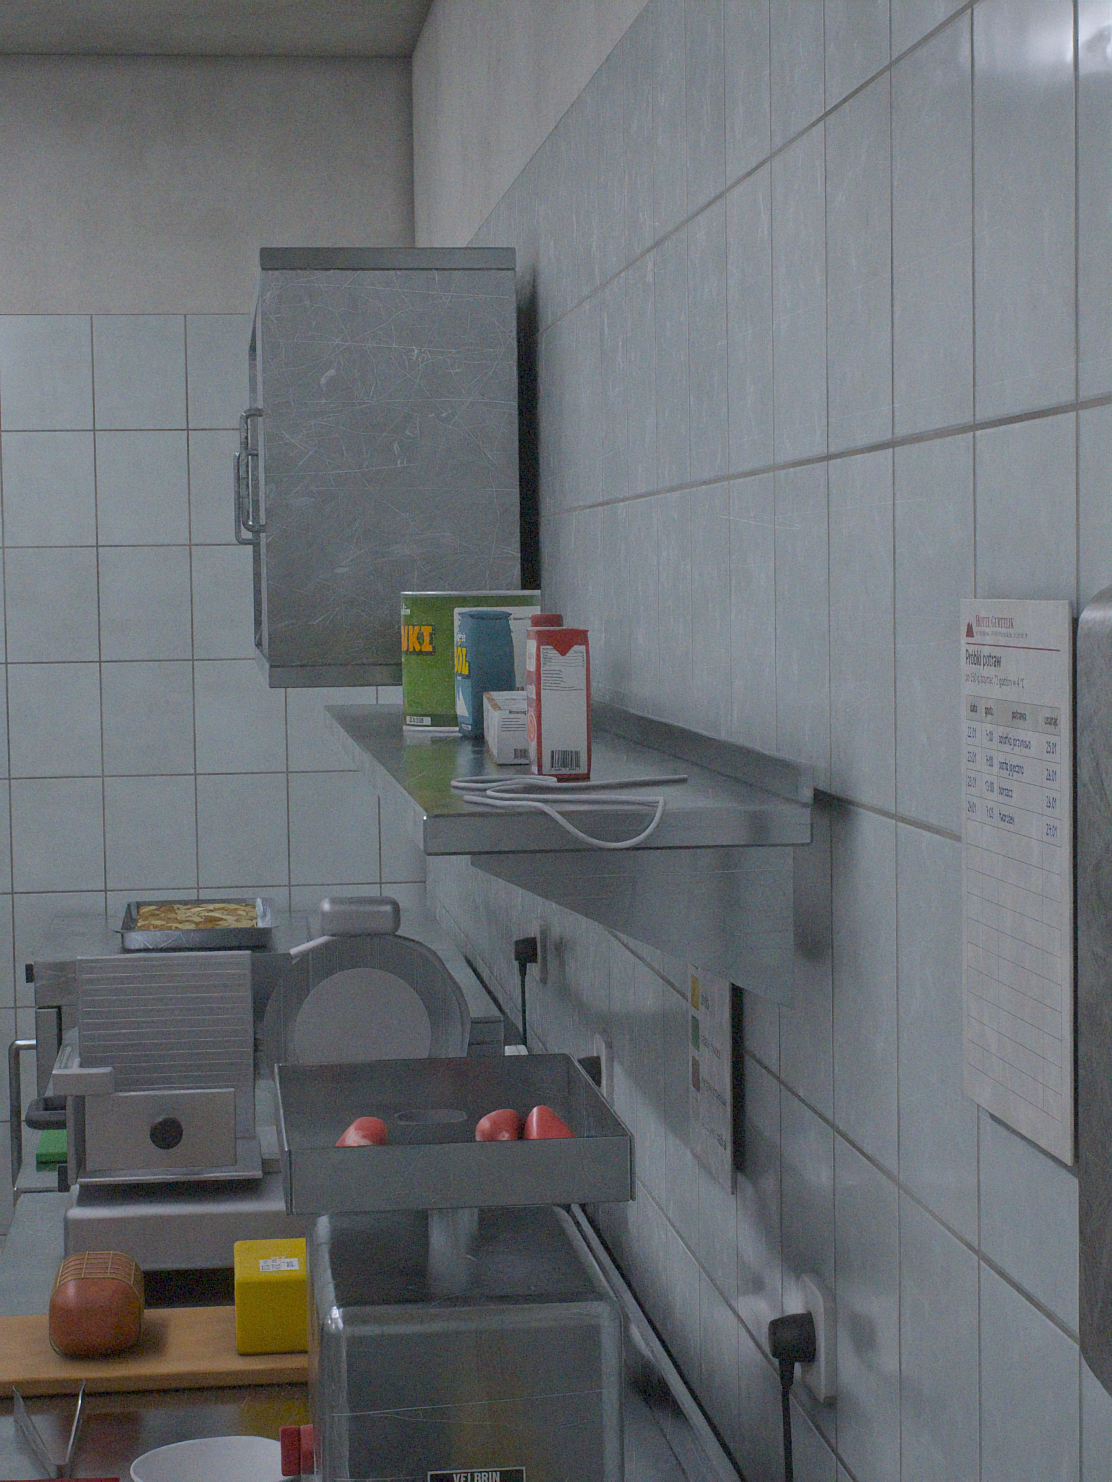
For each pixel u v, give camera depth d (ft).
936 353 5.728
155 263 19.742
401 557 12.575
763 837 6.526
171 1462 7.998
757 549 7.653
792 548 7.191
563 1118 7.669
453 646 9.888
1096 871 3.266
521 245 13.207
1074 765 4.867
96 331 19.719
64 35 18.880
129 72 19.643
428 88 18.429
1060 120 4.866
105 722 19.885
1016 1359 5.306
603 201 10.460
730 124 7.909
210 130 19.735
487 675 9.470
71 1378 9.209
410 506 12.566
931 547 5.802
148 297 19.749
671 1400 8.531
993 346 5.311
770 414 7.435
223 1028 11.317
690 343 8.643
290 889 20.117
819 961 6.976
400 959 11.385
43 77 19.572
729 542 8.065
